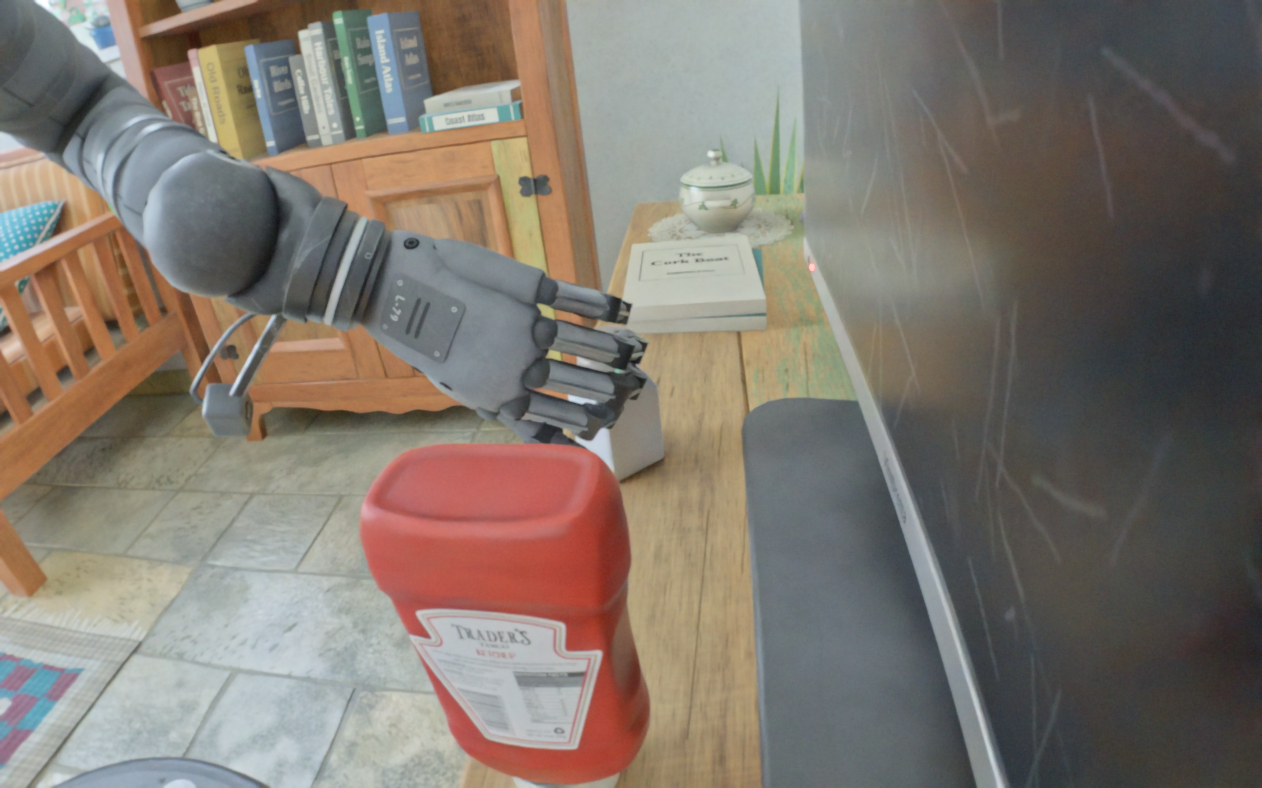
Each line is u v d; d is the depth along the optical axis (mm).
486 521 192
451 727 250
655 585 384
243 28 1378
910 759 254
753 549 380
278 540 1278
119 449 1650
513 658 214
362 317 345
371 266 322
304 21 1368
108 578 1189
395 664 996
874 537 375
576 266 1348
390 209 1308
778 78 1395
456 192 1278
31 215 1380
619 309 362
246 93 1320
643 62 1404
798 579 355
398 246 335
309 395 1535
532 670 216
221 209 287
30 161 1451
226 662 1002
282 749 856
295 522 1326
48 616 1093
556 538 187
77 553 1262
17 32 313
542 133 1209
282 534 1294
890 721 272
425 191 1274
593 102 1454
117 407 1881
